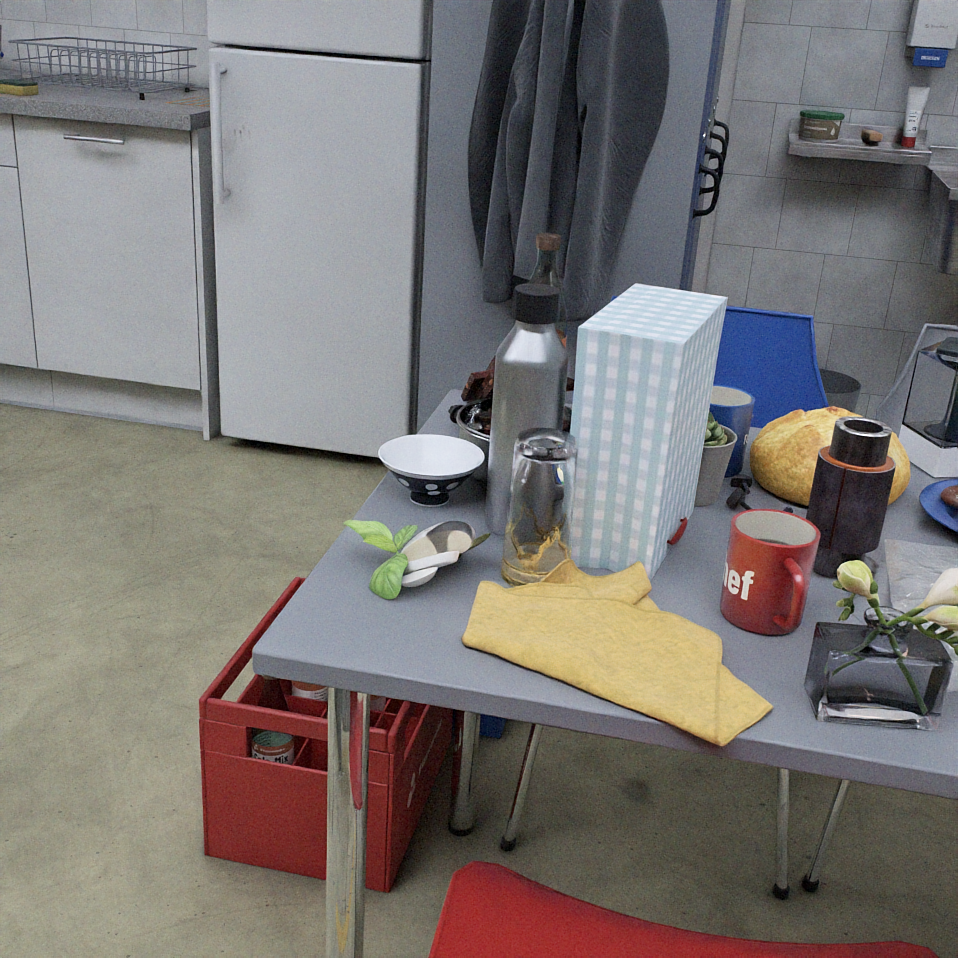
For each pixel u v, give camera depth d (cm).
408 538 116.5
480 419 146.4
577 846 188.7
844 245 333.8
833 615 113.9
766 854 189.7
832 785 207.2
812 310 342.6
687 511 130.6
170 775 199.2
